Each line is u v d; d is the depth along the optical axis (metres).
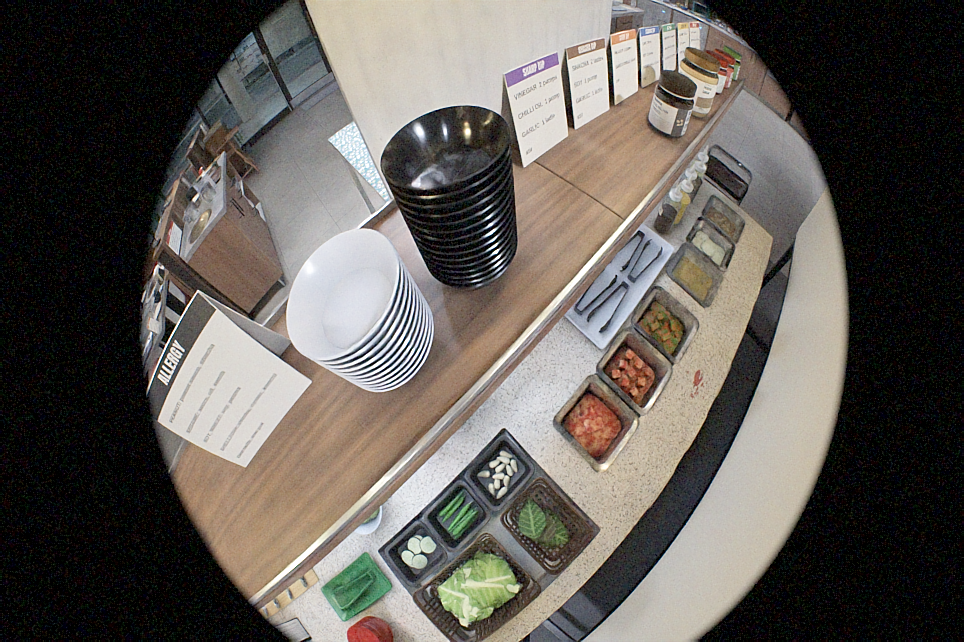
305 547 0.213
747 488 0.403
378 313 0.208
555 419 0.667
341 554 0.571
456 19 0.620
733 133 2.440
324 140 3.122
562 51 0.961
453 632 0.477
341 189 2.561
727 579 0.268
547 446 0.647
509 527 0.581
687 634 0.235
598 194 0.347
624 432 0.648
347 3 0.412
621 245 0.330
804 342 0.468
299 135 3.404
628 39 0.367
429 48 0.645
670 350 0.728
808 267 0.593
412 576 0.566
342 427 0.263
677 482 1.277
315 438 0.261
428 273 0.325
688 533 0.488
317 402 0.277
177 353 0.155
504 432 0.744
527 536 0.565
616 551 1.186
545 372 0.719
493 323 0.291
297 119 3.755
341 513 0.228
